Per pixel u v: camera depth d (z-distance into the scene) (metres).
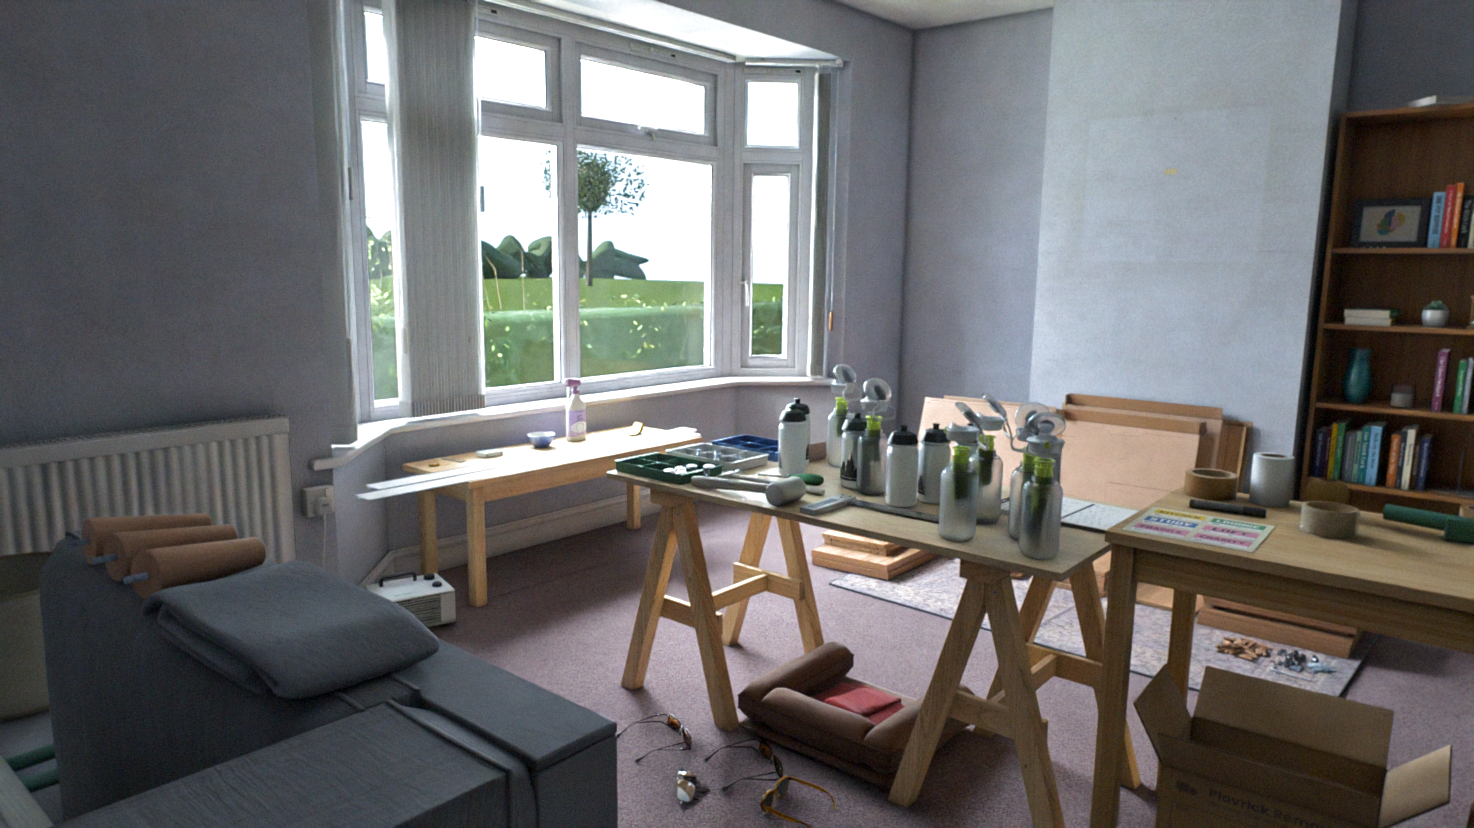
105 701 1.022
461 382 3.679
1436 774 1.676
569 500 4.182
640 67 4.399
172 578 0.985
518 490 3.404
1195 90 3.950
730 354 5.057
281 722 0.772
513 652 2.933
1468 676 2.840
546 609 3.297
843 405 2.617
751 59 4.711
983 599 1.938
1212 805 1.787
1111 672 1.773
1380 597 1.491
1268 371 3.892
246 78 2.604
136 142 2.421
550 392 4.186
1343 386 3.886
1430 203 3.759
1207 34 3.898
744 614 2.990
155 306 2.496
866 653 2.956
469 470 3.354
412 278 3.465
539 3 3.763
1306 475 3.926
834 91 4.838
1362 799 1.578
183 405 2.575
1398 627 1.480
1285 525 1.788
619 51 4.278
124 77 2.385
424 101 3.435
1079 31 4.226
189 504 2.523
